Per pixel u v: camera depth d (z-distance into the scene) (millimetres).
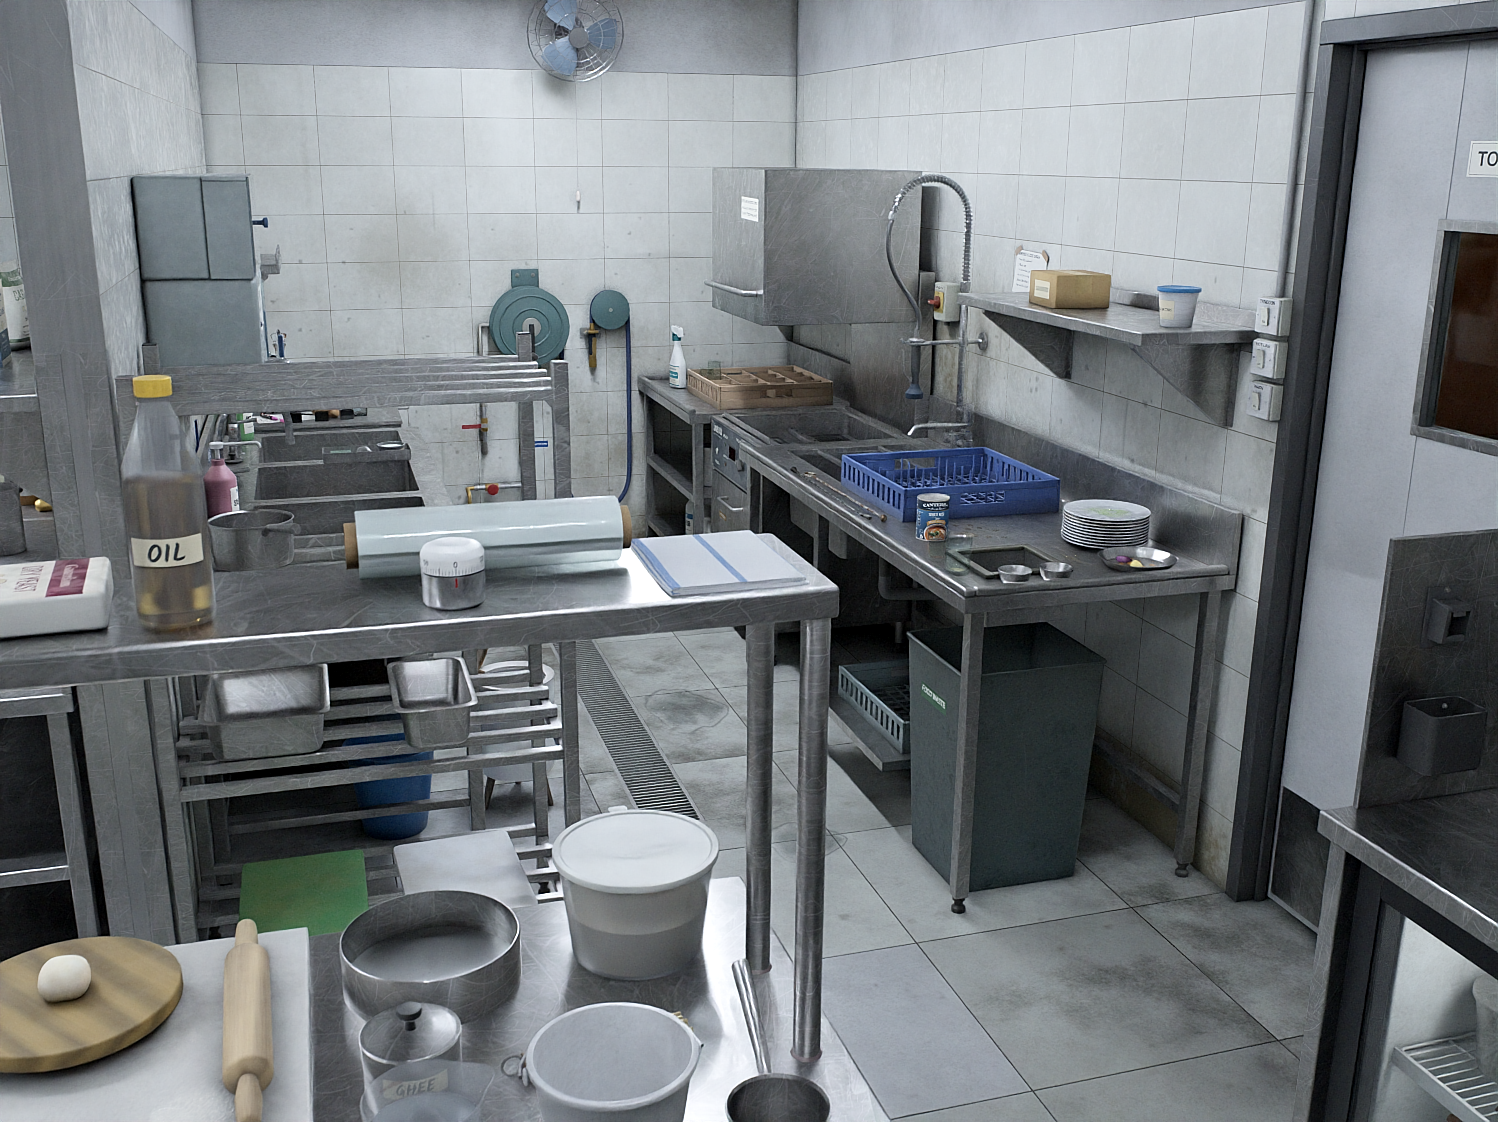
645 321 6502
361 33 5827
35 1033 1549
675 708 4934
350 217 6007
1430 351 3007
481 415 6396
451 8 5903
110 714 2745
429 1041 1526
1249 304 3443
